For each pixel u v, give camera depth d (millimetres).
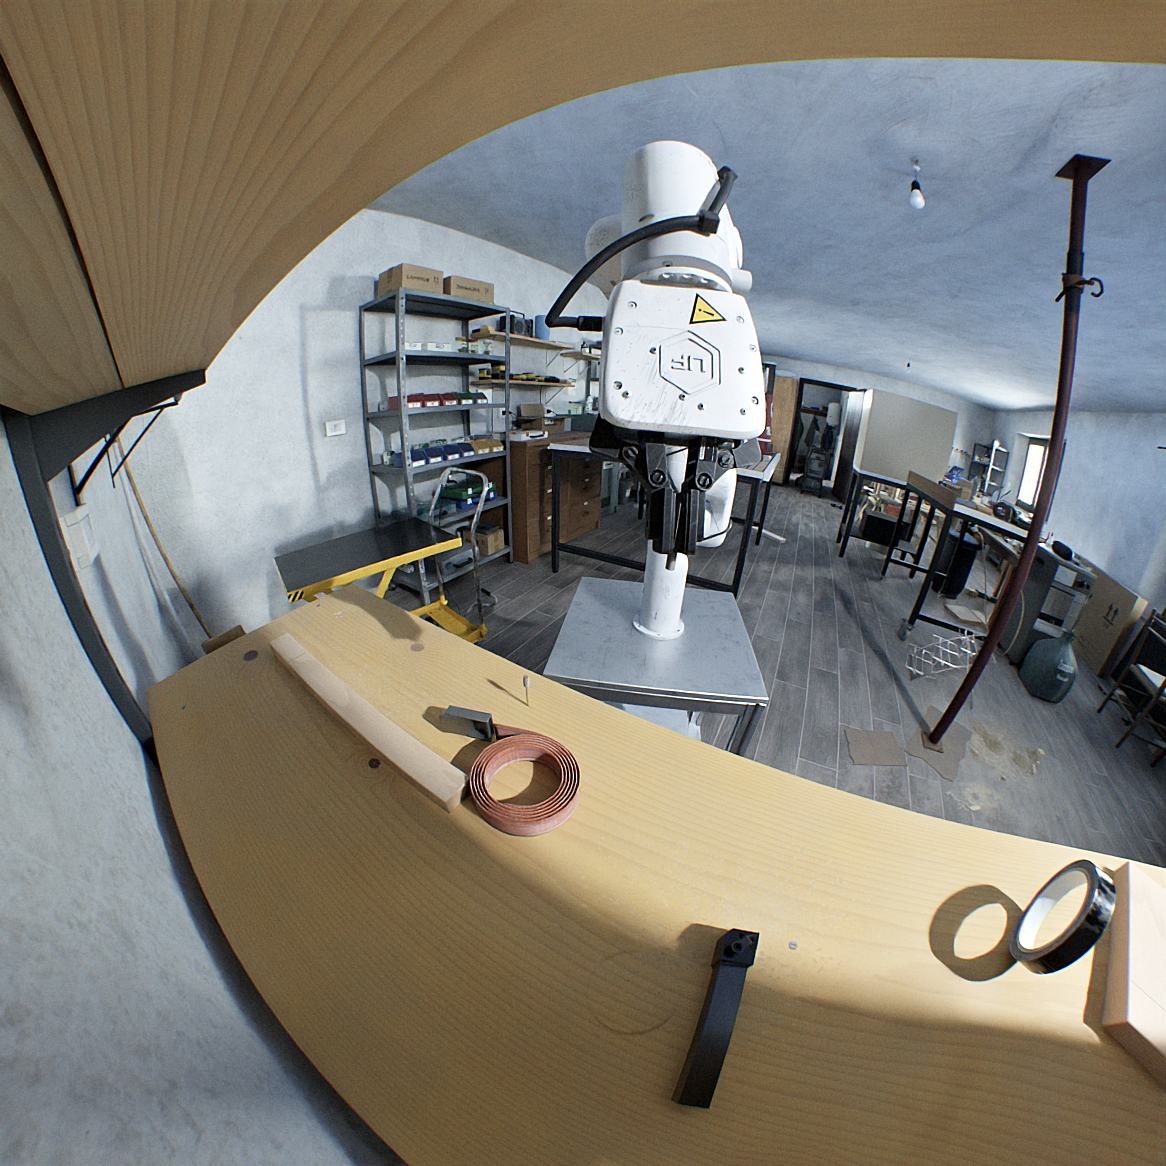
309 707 402
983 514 1492
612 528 3706
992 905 161
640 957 206
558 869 271
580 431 3382
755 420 202
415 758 338
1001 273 878
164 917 114
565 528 3185
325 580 1159
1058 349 1141
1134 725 753
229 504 1399
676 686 743
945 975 128
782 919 220
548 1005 172
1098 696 1265
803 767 1288
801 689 1697
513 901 243
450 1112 90
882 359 4022
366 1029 130
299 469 1688
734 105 602
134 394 209
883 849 257
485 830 298
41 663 111
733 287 204
